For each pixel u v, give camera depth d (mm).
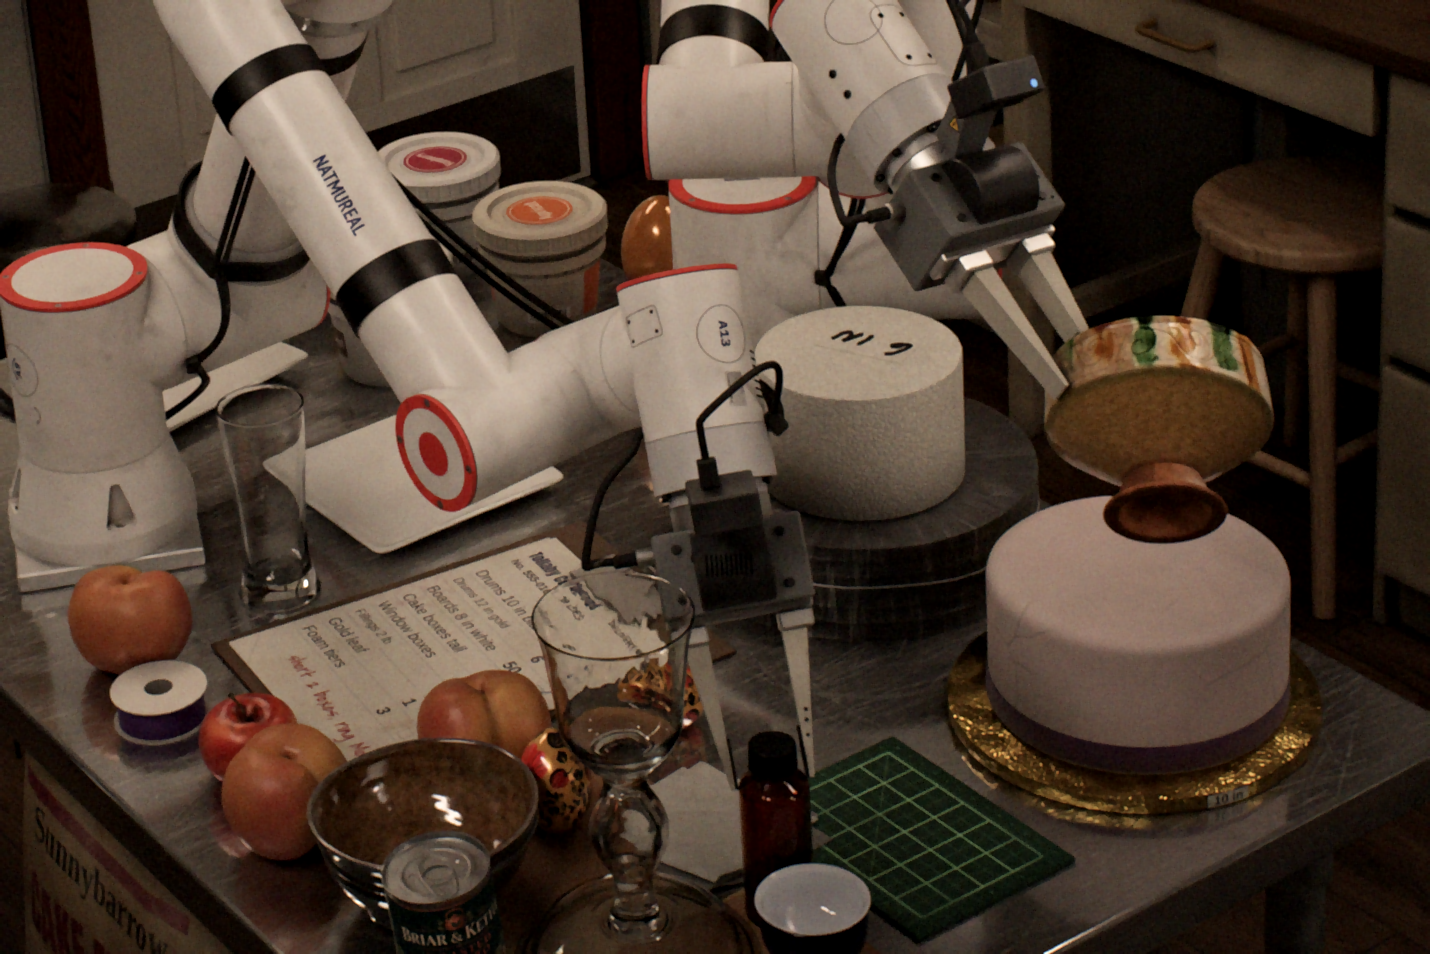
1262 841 2138
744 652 2394
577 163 5380
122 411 2537
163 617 2397
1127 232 4692
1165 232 4736
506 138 5287
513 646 2420
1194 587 2215
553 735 2187
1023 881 2112
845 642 2396
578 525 2577
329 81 2227
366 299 2155
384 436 2719
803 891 2055
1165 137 4682
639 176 5409
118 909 2662
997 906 2096
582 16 5304
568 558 2530
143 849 2266
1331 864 2290
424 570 2539
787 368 2418
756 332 2595
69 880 2727
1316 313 3965
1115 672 2167
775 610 2078
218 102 2225
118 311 2511
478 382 2126
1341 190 4094
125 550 2556
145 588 2403
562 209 2888
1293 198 4085
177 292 2559
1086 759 2200
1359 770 2199
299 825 2170
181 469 2604
